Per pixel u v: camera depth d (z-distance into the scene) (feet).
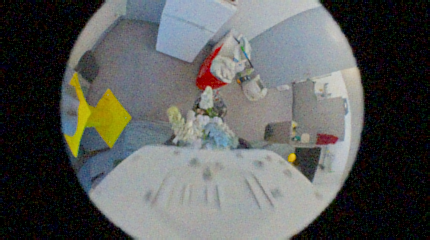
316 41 1.669
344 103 3.032
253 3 1.886
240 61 3.885
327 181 2.750
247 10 2.277
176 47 2.940
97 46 1.687
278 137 5.058
